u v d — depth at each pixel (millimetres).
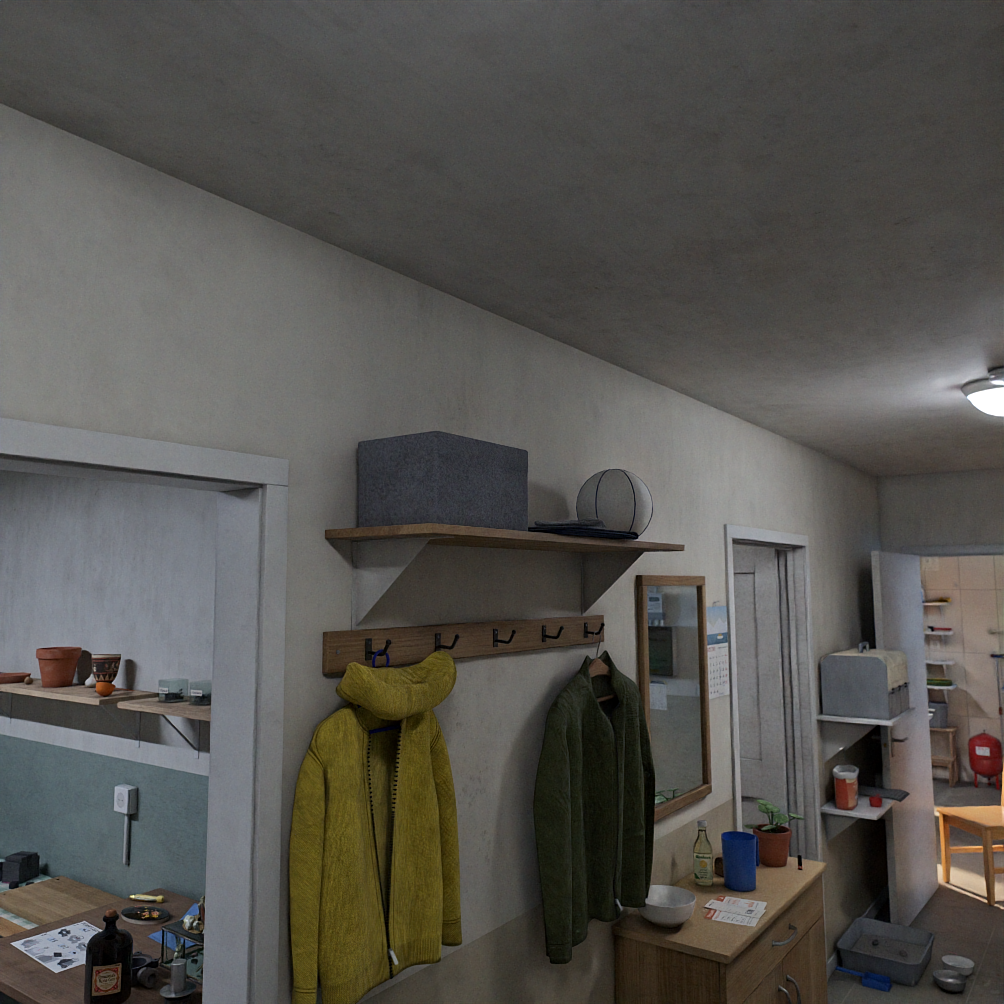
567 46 1126
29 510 3688
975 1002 3848
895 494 5628
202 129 1325
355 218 1649
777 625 4248
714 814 3157
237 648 1579
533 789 2228
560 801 2160
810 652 4195
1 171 1245
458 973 1940
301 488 1663
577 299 2123
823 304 2171
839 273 1955
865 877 4780
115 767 3144
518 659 2214
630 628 2723
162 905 2738
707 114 1291
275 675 1565
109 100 1245
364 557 1754
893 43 1123
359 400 1808
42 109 1267
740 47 1130
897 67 1176
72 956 2361
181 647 2971
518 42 1117
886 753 4636
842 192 1550
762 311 2224
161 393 1431
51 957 2355
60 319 1301
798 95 1242
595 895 2332
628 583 2733
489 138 1357
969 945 4454
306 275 1711
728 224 1685
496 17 1068
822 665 4289
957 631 8323
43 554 3586
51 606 3511
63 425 1294
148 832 2992
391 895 1673
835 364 2765
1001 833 5048
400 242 1765
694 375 2900
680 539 3079
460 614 2033
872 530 5480
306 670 1642
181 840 2880
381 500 1687
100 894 3036
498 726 2125
